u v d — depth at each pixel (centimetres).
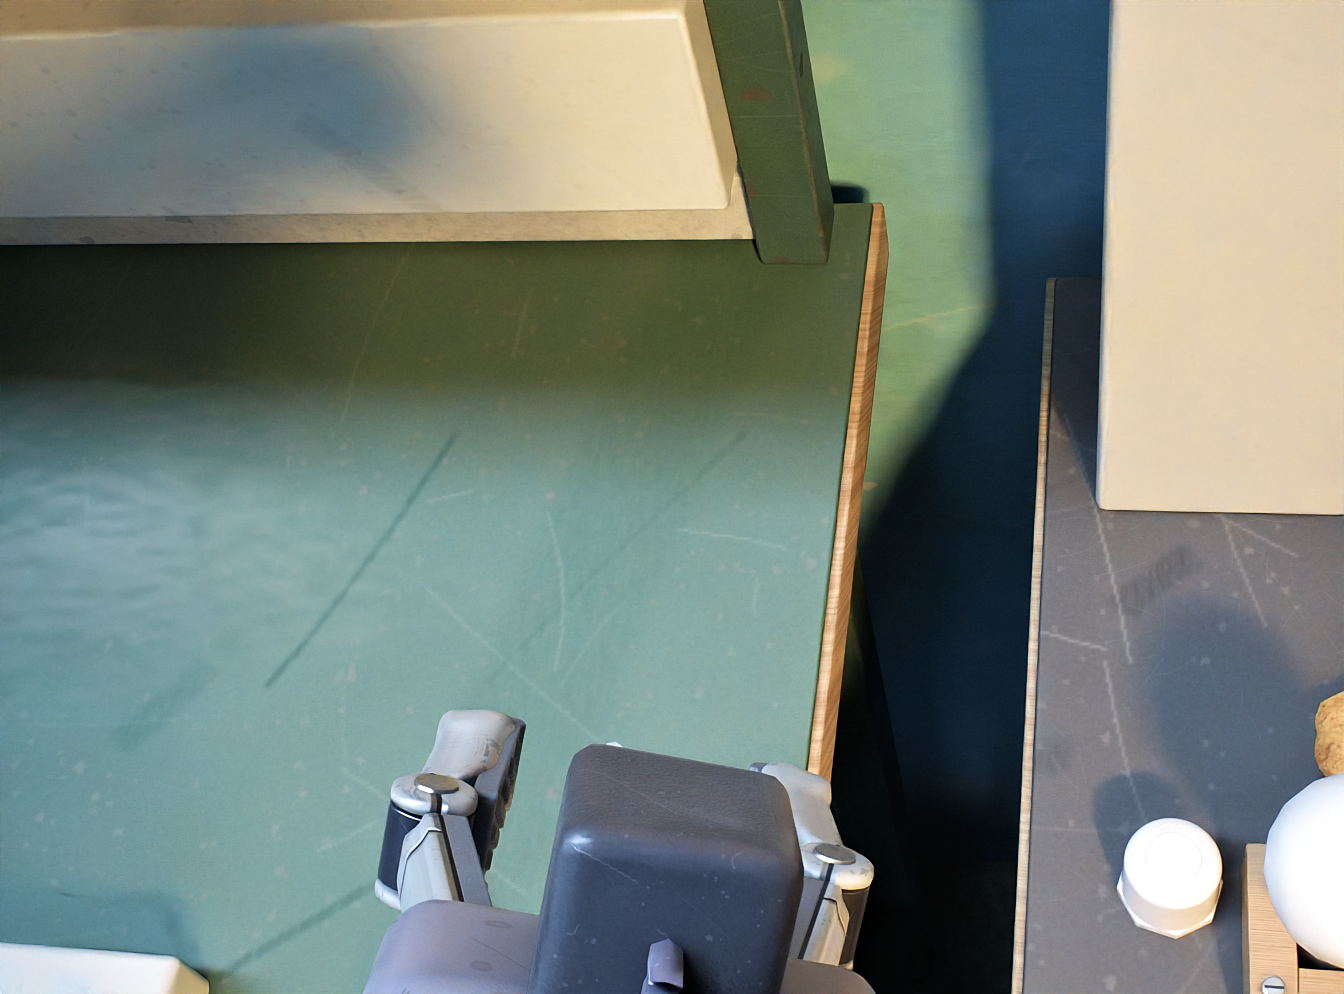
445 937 17.4
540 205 68.9
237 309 77.5
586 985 15.6
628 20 60.1
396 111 65.4
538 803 62.4
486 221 75.5
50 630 69.8
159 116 67.2
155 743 66.2
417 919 17.8
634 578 66.9
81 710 67.5
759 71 64.7
